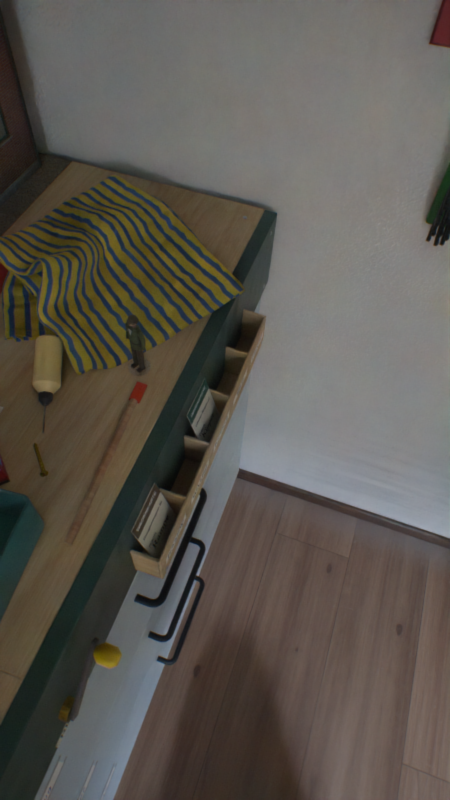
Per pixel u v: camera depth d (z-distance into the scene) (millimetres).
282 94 651
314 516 1406
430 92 596
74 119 776
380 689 1180
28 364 587
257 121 687
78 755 608
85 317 614
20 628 433
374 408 1054
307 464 1304
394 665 1209
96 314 622
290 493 1426
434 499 1235
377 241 764
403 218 723
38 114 790
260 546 1354
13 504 460
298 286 878
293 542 1363
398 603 1287
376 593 1299
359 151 673
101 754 740
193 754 1097
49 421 546
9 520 481
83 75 719
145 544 541
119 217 686
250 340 767
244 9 594
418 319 847
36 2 665
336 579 1314
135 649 748
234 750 1104
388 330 886
